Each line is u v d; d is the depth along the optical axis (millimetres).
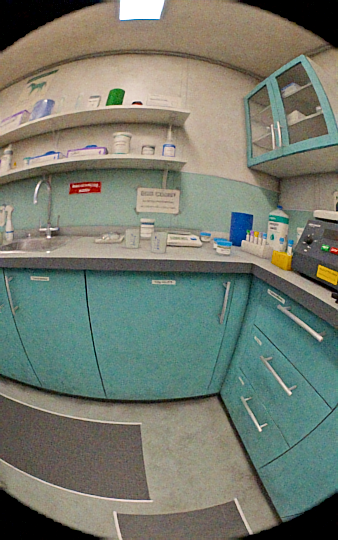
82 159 802
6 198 923
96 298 654
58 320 653
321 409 265
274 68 642
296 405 365
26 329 640
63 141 906
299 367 409
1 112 607
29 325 638
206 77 874
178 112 810
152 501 285
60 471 328
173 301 703
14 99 599
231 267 657
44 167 803
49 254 586
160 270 620
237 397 721
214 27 310
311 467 152
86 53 556
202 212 1203
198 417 854
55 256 562
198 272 686
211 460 548
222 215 1228
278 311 555
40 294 613
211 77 876
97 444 589
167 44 599
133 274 651
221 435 711
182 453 604
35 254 576
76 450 507
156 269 618
